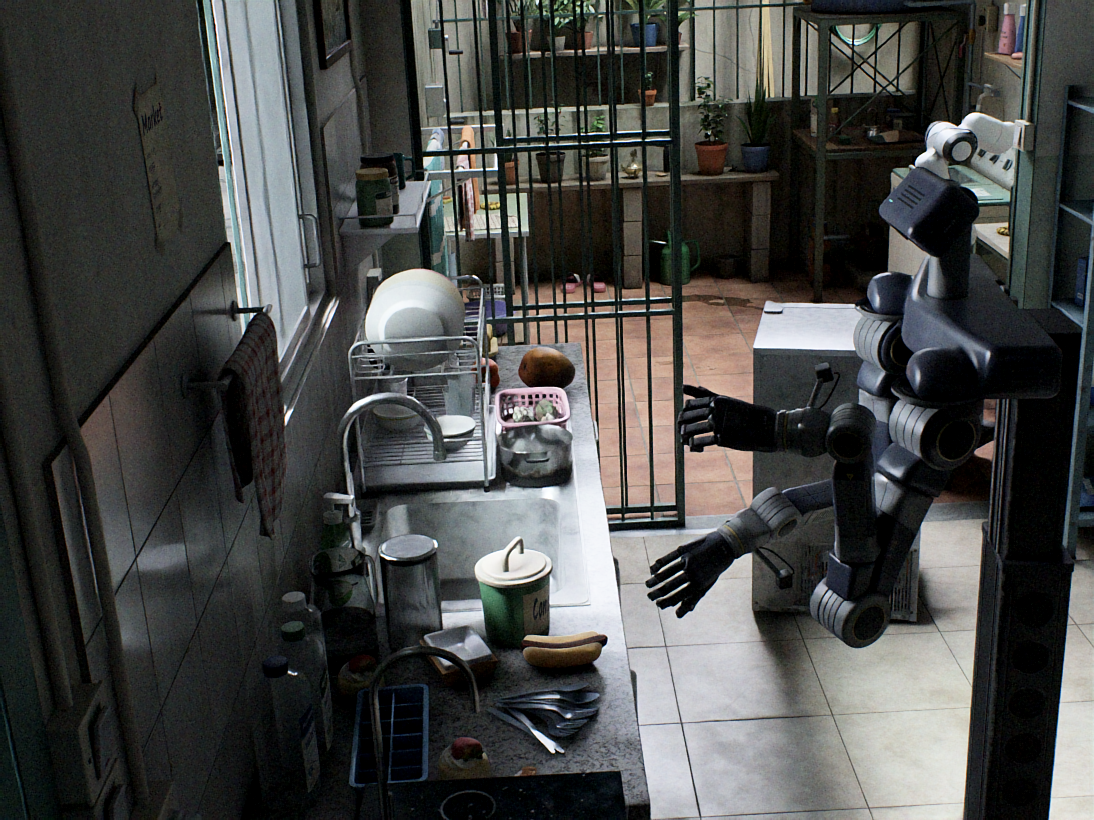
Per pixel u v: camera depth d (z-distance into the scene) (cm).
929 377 195.2
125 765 149.0
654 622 419.5
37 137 134.7
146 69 175.0
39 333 132.4
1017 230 453.0
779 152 775.8
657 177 756.6
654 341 679.0
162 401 171.2
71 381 140.8
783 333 402.3
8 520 122.4
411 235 438.0
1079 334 210.9
